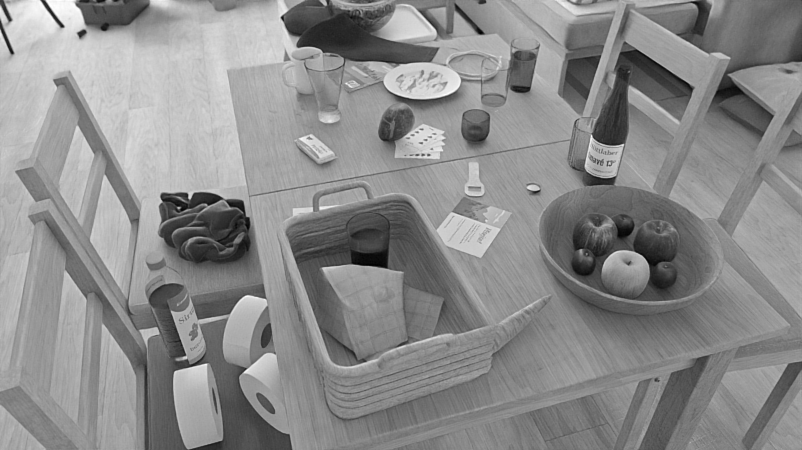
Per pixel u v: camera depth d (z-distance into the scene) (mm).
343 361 949
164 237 1550
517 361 956
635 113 2993
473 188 1295
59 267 1079
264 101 1584
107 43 3657
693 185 2548
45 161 1262
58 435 873
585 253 1072
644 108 1769
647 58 3448
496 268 1113
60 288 1055
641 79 3248
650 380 1349
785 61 3040
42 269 1009
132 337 1305
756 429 1605
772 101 2691
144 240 1606
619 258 1027
